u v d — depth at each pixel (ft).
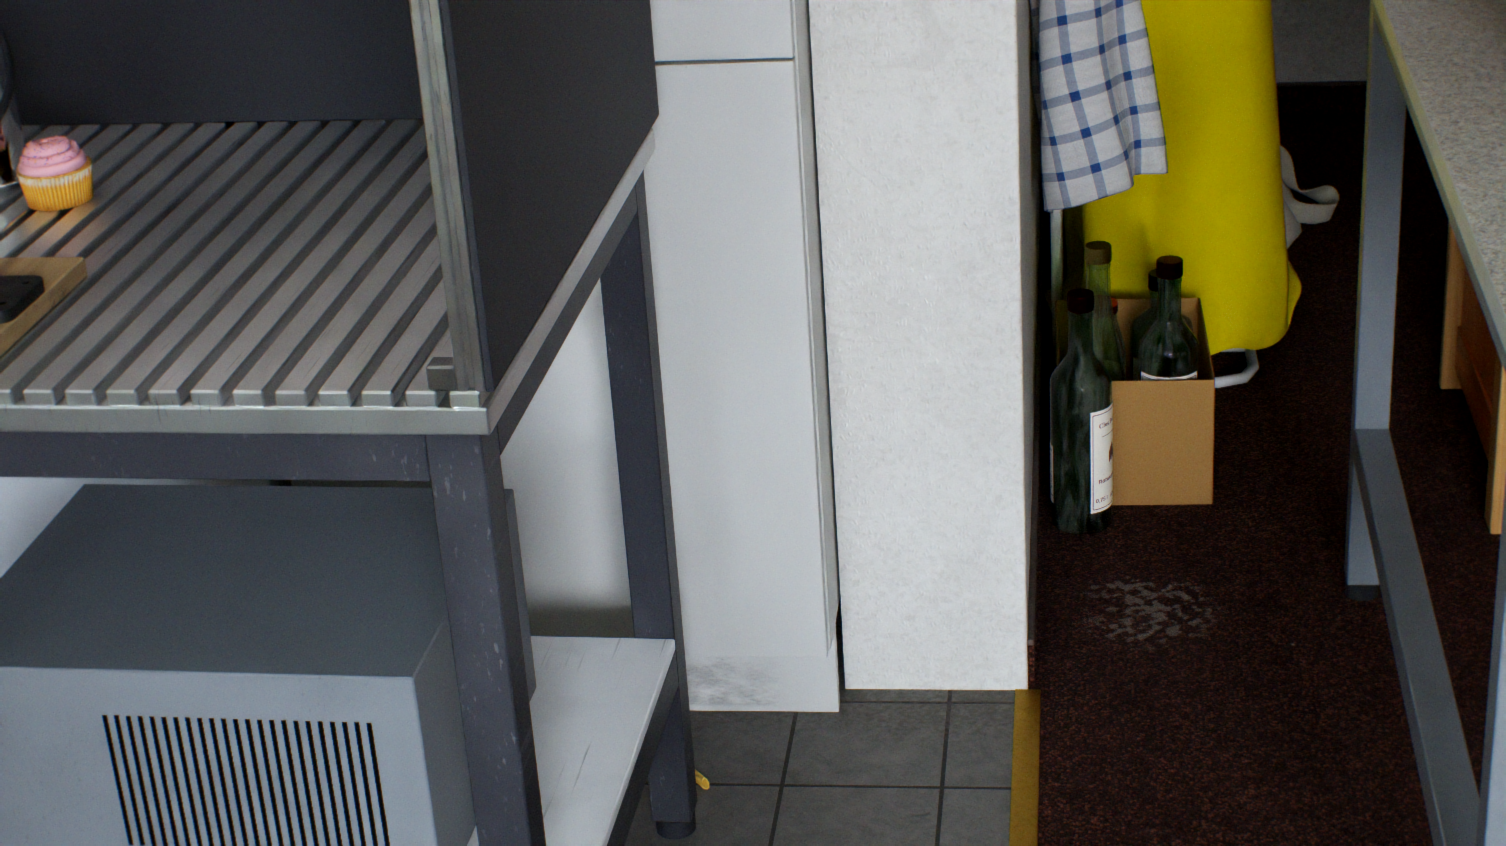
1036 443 9.951
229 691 6.153
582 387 7.857
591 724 7.087
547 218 5.662
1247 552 9.389
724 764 8.241
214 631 6.338
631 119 6.586
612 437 7.922
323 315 5.693
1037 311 11.259
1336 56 14.165
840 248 7.928
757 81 7.343
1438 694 7.024
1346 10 14.042
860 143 7.765
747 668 8.472
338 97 7.092
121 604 6.508
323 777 6.225
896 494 8.290
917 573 8.411
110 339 5.677
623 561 8.117
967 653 8.524
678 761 7.718
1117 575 9.286
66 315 5.794
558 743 7.003
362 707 6.112
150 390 5.339
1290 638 8.770
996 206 7.801
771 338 7.702
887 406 8.152
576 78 5.942
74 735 6.288
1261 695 8.427
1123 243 10.531
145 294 5.891
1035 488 9.574
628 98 6.546
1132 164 9.563
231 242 6.198
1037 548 9.427
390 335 5.555
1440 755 6.732
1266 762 8.041
